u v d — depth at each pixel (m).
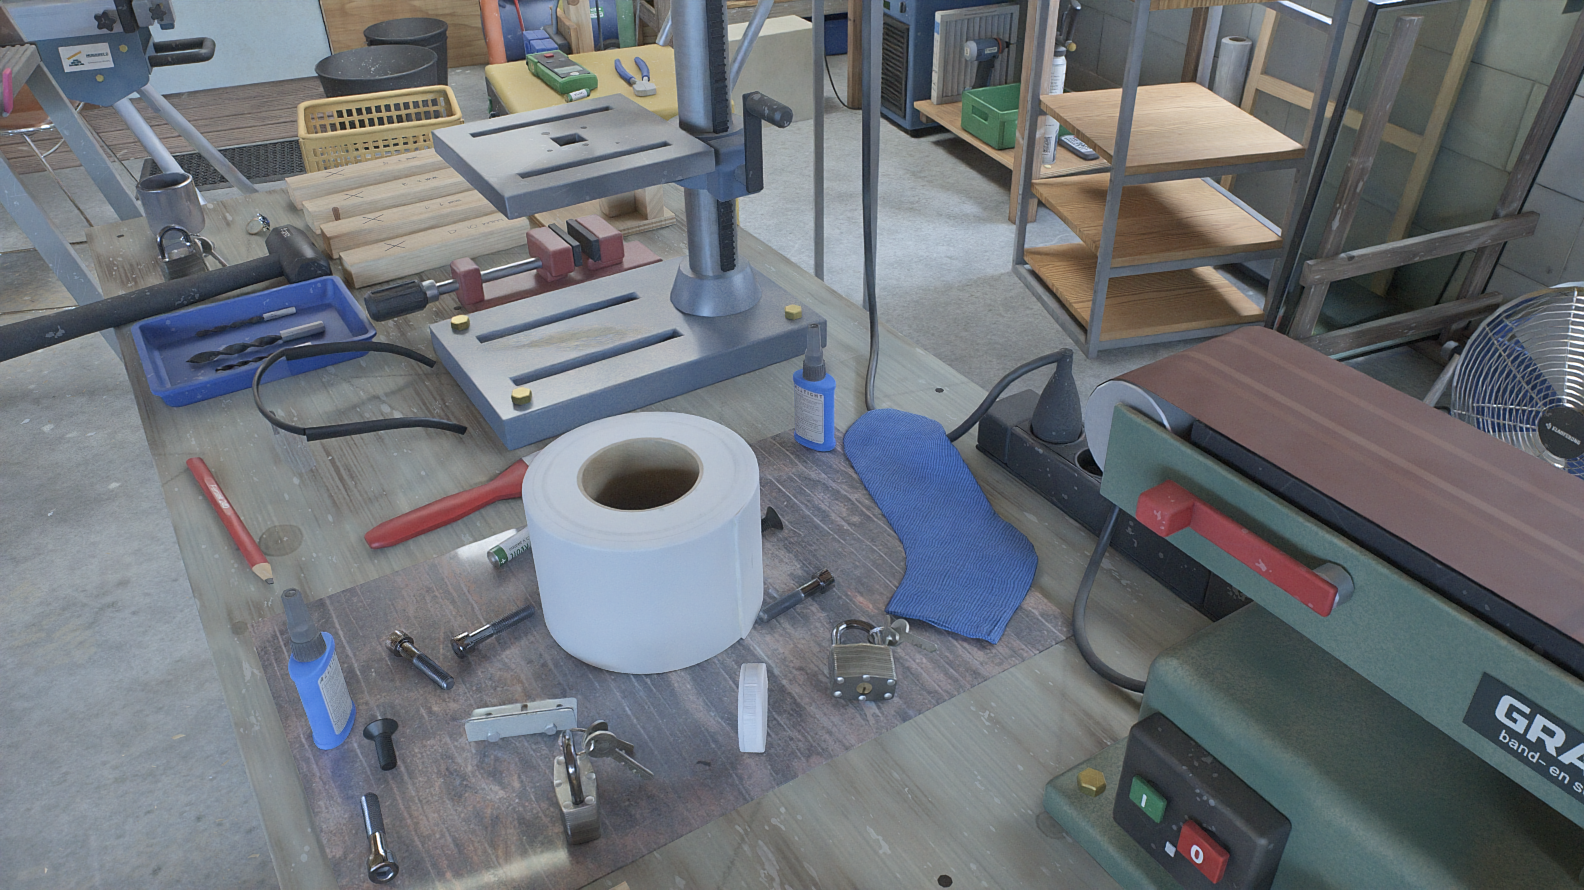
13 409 2.662
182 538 0.885
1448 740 0.509
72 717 1.876
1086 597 0.797
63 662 1.981
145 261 1.299
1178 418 0.567
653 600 0.719
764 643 0.777
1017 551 0.845
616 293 1.142
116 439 2.551
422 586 0.831
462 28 4.757
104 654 1.995
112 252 1.321
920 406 1.021
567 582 0.727
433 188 1.402
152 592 2.127
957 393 1.038
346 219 1.316
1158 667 0.556
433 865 0.638
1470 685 0.454
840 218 3.476
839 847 0.645
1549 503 0.490
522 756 0.701
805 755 0.697
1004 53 3.899
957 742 0.706
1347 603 0.493
